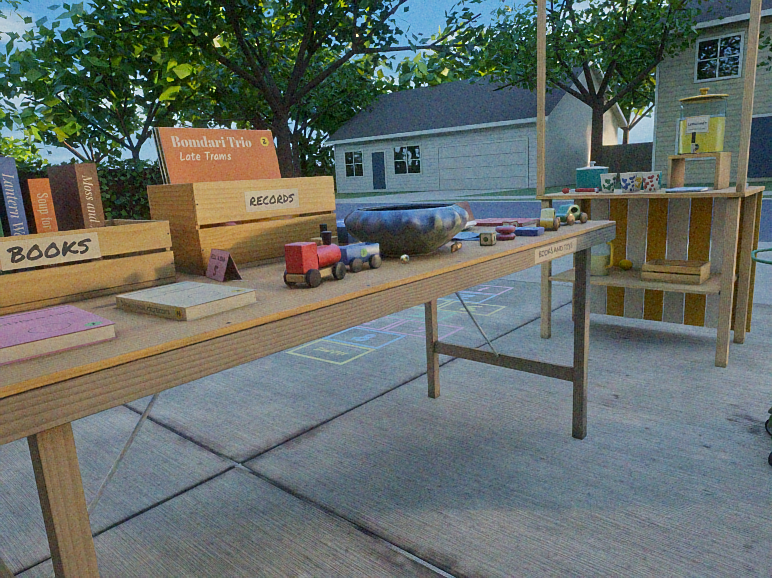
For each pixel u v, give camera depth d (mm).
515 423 2048
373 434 2020
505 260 1290
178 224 1182
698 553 1326
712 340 2861
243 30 9471
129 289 1031
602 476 1672
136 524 1557
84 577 673
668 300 3019
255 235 1239
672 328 3100
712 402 2137
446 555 1364
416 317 3628
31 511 1649
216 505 1627
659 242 2992
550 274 2972
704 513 1473
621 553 1339
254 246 1240
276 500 1636
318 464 1829
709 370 2460
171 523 1553
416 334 3245
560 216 1749
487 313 3633
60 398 594
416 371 2639
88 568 675
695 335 2956
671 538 1383
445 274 1112
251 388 2534
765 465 1686
